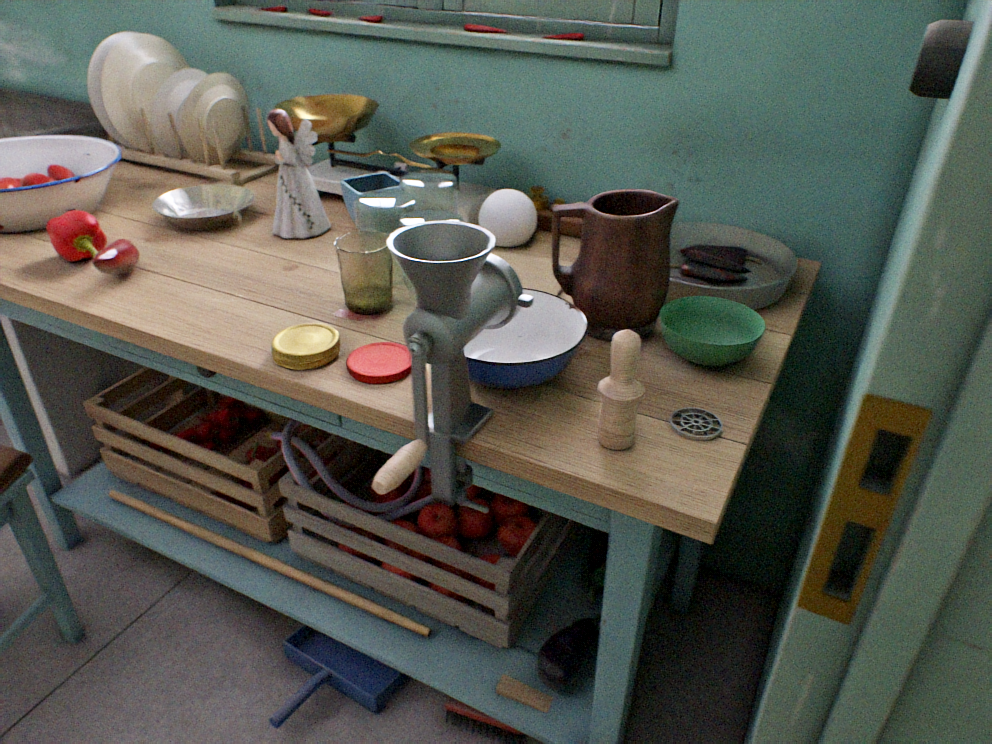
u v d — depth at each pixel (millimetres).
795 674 543
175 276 1162
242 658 1489
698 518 722
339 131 1370
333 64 1530
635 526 862
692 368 949
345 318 1053
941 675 485
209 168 1520
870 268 1230
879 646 482
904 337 395
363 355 950
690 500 741
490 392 899
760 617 1586
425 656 1298
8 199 1226
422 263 671
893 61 1083
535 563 1309
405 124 1517
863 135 1144
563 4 1319
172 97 1509
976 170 345
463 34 1354
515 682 1244
